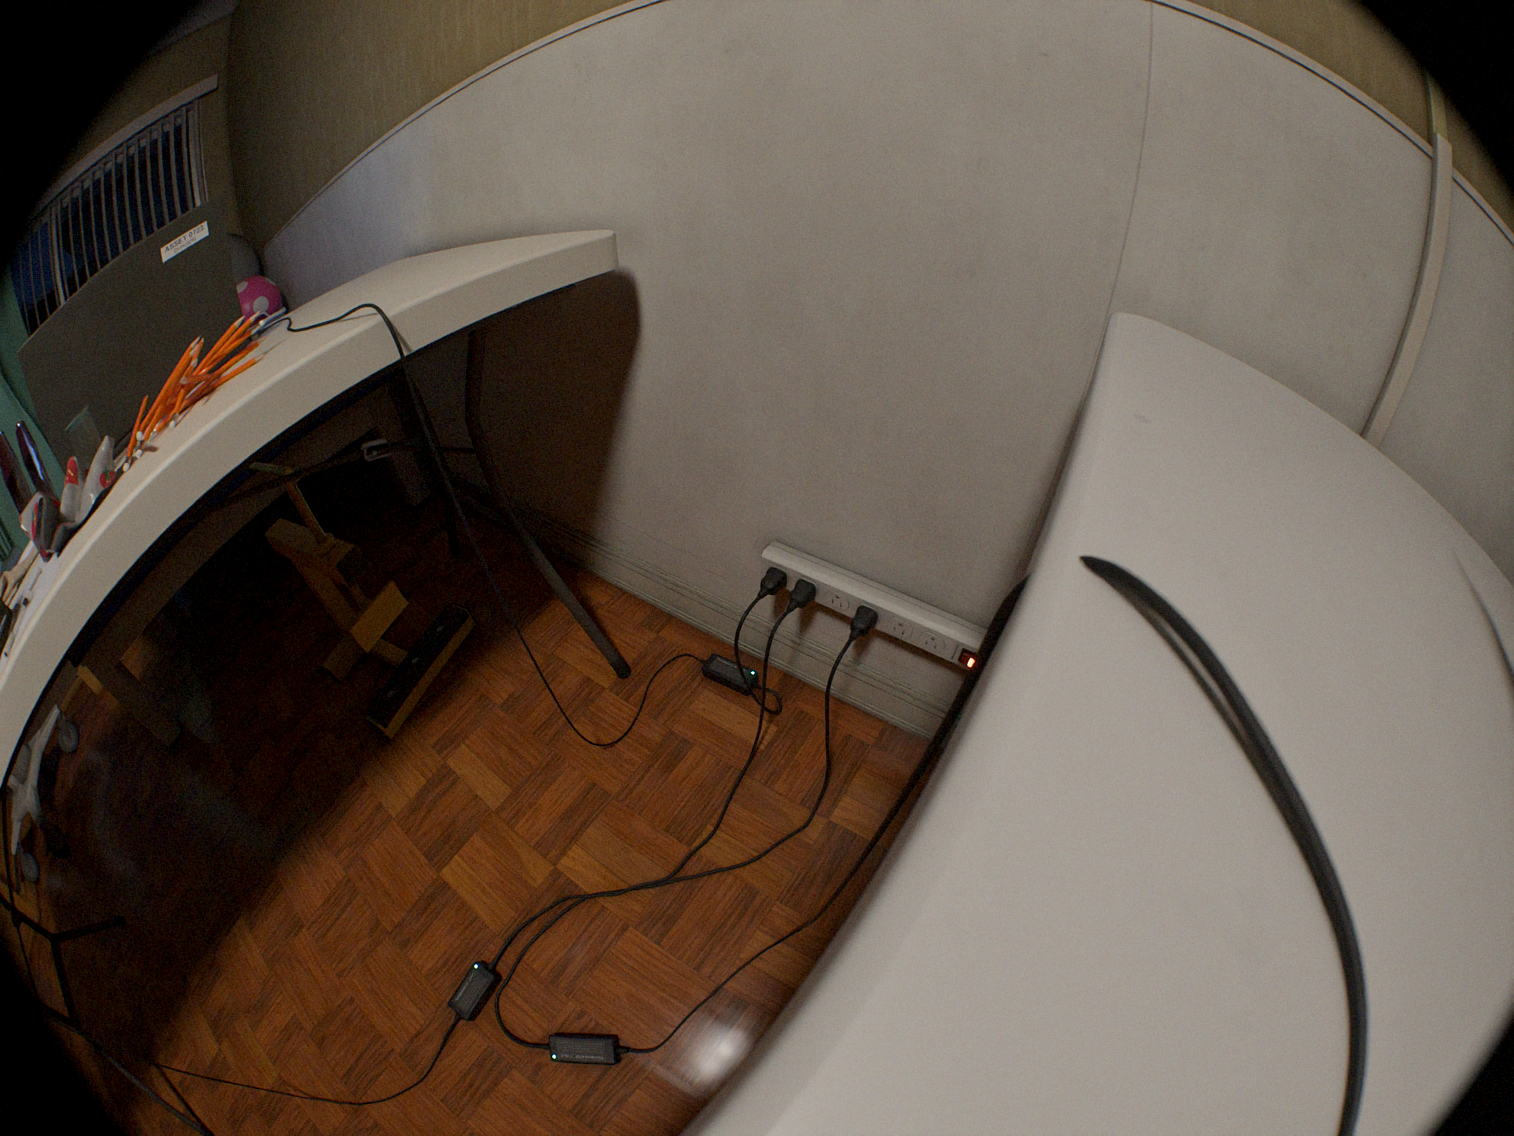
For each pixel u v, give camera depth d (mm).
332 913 579
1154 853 57
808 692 929
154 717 645
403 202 633
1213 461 134
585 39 318
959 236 357
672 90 352
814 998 52
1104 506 111
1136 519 108
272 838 642
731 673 922
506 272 375
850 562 701
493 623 1030
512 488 1112
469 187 552
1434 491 191
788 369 548
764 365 561
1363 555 106
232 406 221
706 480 745
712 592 934
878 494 601
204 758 717
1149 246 273
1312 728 67
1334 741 64
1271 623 86
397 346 314
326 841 667
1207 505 115
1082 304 341
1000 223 330
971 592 620
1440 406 151
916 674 780
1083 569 96
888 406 516
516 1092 449
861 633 674
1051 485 471
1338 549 107
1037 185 290
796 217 416
